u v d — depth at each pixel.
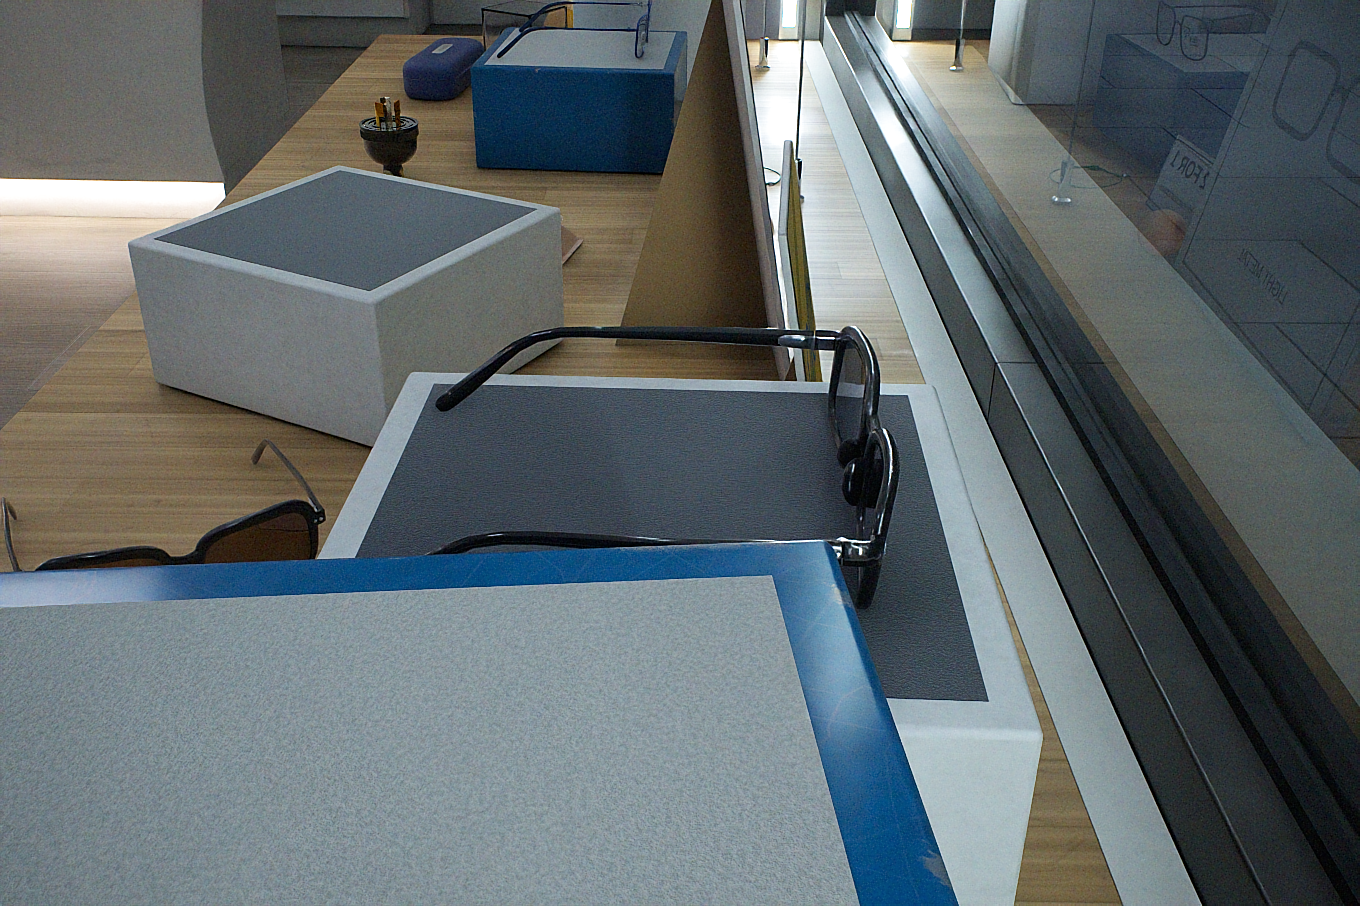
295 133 1.463
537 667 0.188
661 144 1.328
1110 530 0.677
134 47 2.392
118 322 1.003
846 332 0.450
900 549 0.401
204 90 2.430
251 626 0.196
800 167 1.255
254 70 2.742
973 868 0.350
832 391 0.466
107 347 0.963
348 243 0.858
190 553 0.658
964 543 0.405
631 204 1.262
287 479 0.799
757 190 0.787
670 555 0.214
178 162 2.491
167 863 0.155
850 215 1.239
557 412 0.478
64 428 0.853
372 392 0.806
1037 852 0.541
